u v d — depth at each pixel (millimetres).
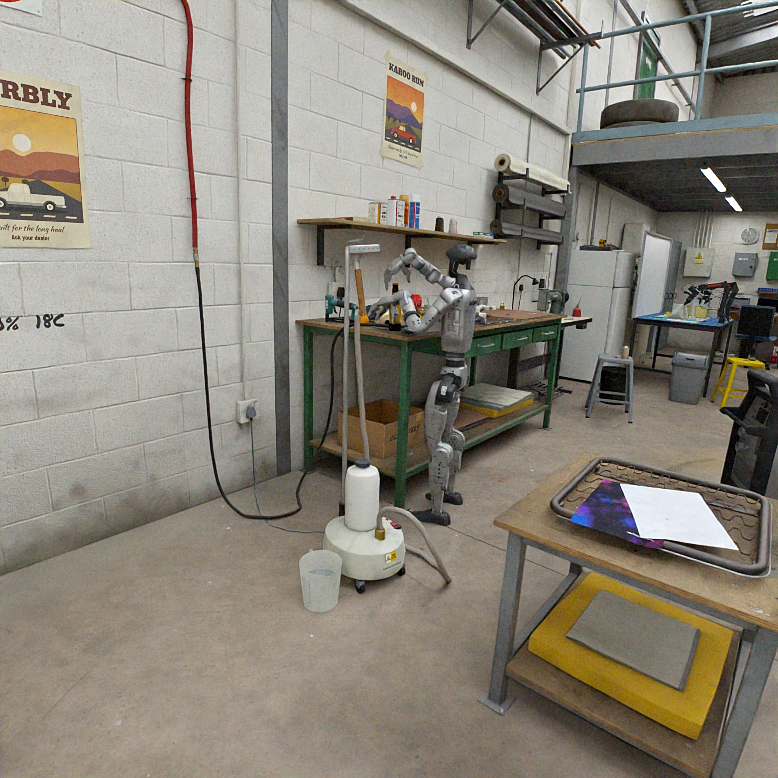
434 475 2372
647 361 7153
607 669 1291
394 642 1650
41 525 1962
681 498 1310
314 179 2700
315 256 2812
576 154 5033
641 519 1194
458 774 1205
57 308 1871
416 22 3066
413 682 1488
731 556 1126
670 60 7514
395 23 2863
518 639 1476
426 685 1478
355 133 2862
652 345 7373
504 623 1346
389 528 1990
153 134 2016
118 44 1842
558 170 5037
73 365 1954
